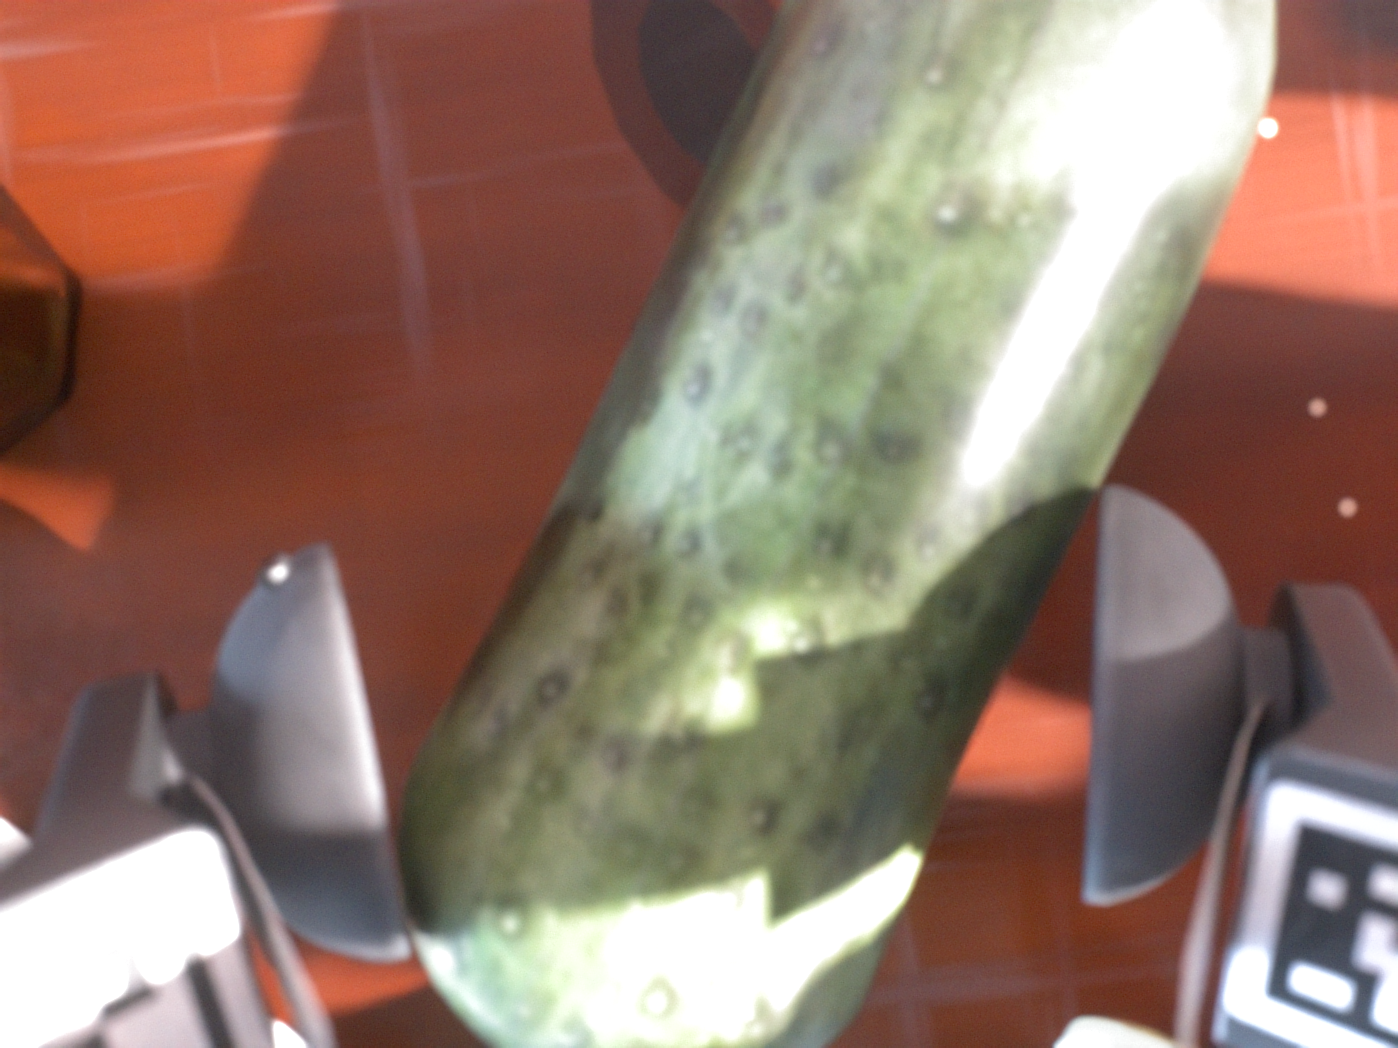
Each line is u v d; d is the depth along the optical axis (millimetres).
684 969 98
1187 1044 62
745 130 112
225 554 150
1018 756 150
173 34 147
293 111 147
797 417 98
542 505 149
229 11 147
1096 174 98
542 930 98
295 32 147
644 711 99
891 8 101
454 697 119
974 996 152
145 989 73
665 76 146
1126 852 94
